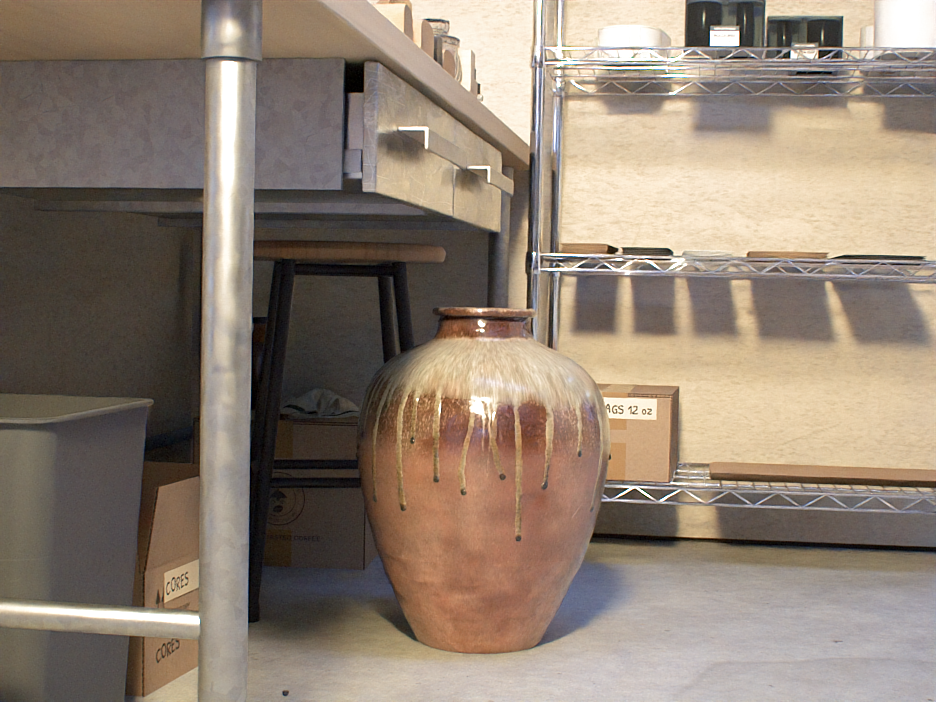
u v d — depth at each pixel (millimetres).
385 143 1590
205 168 1211
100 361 2591
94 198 2030
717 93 2872
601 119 2919
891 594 2444
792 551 2848
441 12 2958
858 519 2875
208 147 1205
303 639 2051
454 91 1950
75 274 2476
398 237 2989
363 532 2570
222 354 1206
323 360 3023
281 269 2191
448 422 1894
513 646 1995
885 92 2835
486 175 2268
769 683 1864
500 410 1892
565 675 1887
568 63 2528
